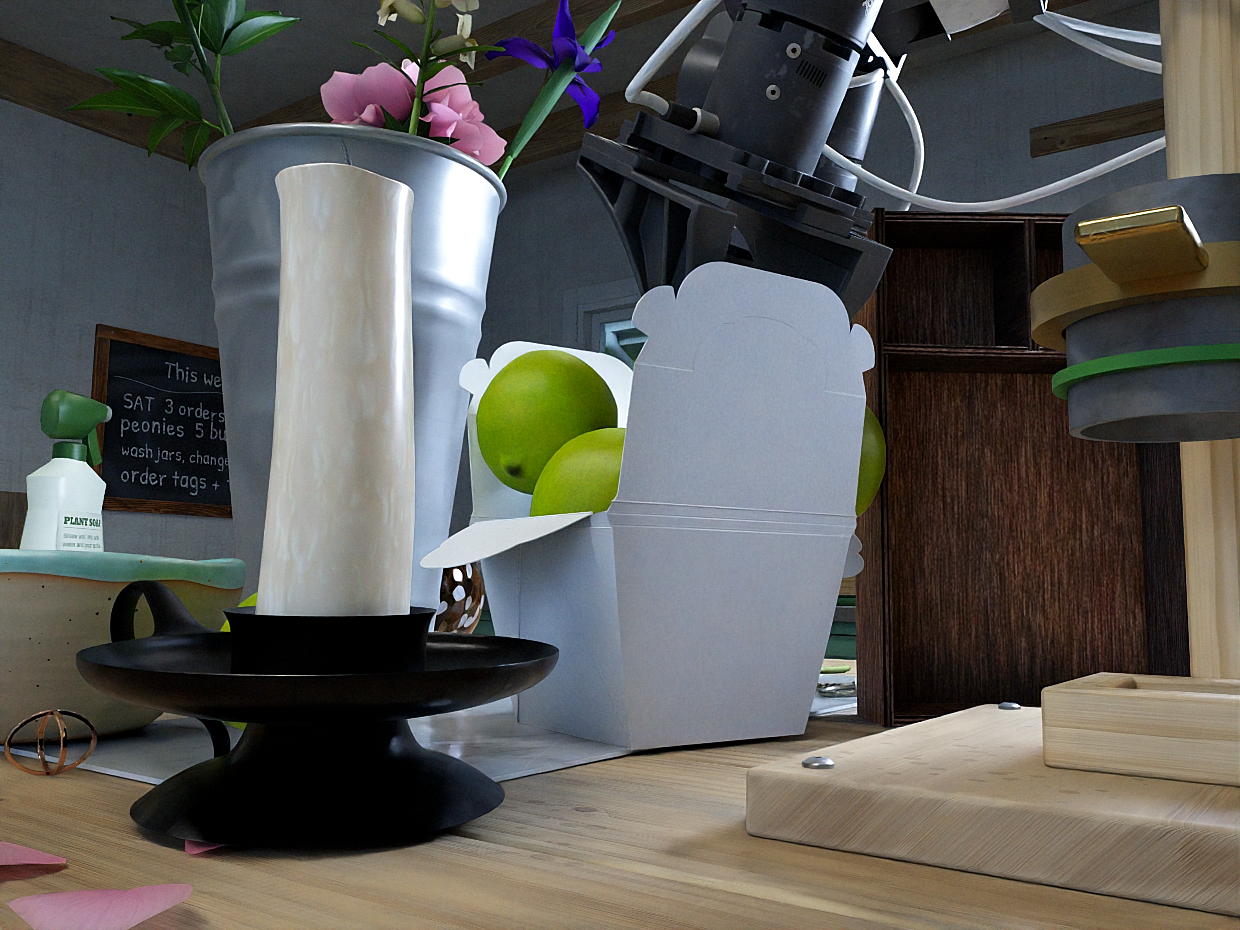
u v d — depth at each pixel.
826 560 0.467
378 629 0.293
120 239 3.775
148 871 0.246
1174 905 0.227
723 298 0.424
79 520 1.149
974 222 0.545
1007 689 0.563
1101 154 3.198
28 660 0.387
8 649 0.383
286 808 0.269
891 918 0.219
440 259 0.649
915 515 0.572
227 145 0.632
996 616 0.567
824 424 0.460
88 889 0.232
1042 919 0.218
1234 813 0.238
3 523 3.398
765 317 0.436
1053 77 3.304
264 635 0.288
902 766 0.295
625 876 0.247
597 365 0.583
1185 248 0.259
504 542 0.422
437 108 0.814
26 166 3.524
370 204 0.307
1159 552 0.556
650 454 0.411
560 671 0.455
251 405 0.631
